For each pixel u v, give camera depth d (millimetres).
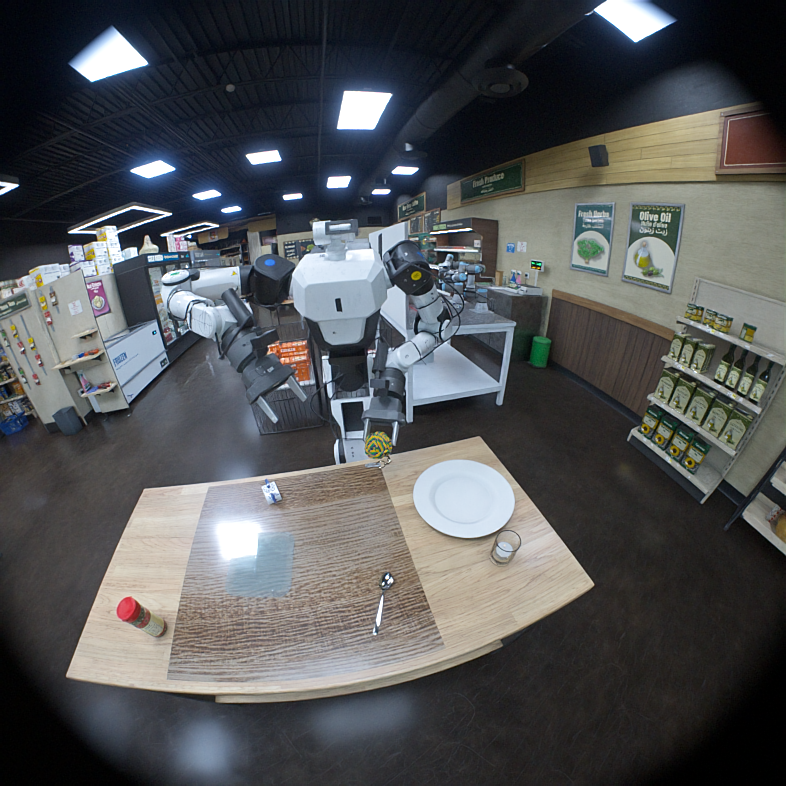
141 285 3143
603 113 1490
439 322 964
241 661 333
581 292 2662
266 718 593
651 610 825
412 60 2007
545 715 579
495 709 642
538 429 2256
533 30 787
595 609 928
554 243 2844
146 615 312
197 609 405
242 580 488
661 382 1633
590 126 1695
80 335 1848
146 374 3169
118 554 465
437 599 475
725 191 894
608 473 1719
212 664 314
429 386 2482
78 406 2209
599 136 1657
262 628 400
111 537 1178
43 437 2026
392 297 2159
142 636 317
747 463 1110
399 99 3015
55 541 999
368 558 564
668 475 1585
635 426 2187
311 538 605
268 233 12779
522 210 3190
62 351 1895
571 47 1325
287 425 2399
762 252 810
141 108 1360
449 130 4170
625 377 2296
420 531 627
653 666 602
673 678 523
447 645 388
